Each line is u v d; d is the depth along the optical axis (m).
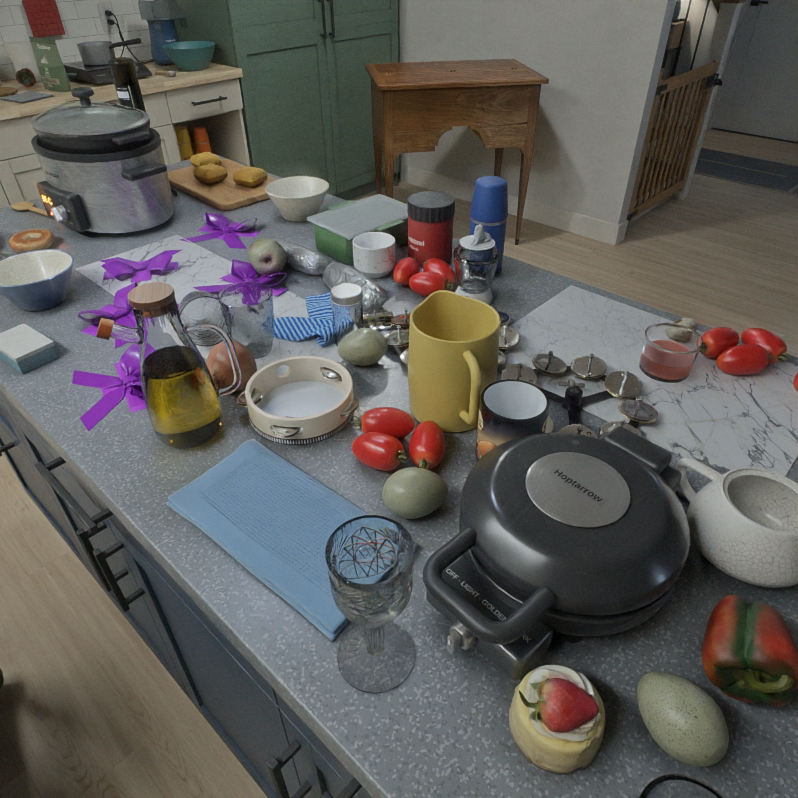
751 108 5.217
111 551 0.969
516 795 0.487
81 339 1.033
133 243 1.347
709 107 3.754
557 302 1.119
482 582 0.585
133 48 3.218
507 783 0.494
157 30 3.054
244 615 0.616
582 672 0.566
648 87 3.016
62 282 1.094
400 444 0.761
